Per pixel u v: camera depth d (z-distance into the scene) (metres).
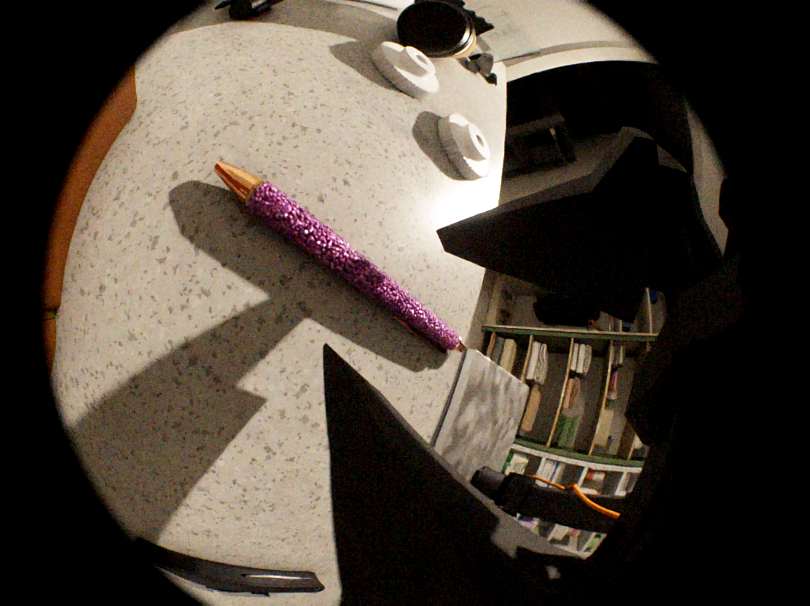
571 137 2.877
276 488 0.057
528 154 1.293
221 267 0.051
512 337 1.950
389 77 0.088
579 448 1.141
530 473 1.322
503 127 0.224
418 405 0.107
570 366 1.277
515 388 0.426
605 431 0.852
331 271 0.076
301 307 0.069
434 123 0.116
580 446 1.144
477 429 0.312
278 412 0.062
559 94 2.135
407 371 0.101
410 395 0.103
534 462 1.360
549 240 0.053
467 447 0.296
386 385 0.093
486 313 2.031
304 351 0.070
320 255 0.066
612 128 1.948
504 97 0.281
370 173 0.085
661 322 0.942
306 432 0.068
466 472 0.306
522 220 0.055
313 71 0.060
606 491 0.651
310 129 0.066
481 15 0.283
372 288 0.078
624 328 1.060
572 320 1.606
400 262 0.097
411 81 0.089
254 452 0.055
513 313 2.259
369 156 0.085
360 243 0.084
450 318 0.122
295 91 0.057
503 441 0.417
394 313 0.095
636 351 1.005
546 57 0.355
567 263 0.054
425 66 0.085
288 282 0.066
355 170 0.081
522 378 1.485
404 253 0.099
